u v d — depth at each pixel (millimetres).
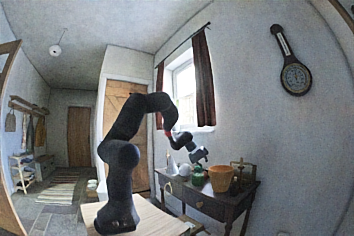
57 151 2634
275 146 591
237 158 806
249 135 745
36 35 691
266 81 642
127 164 368
